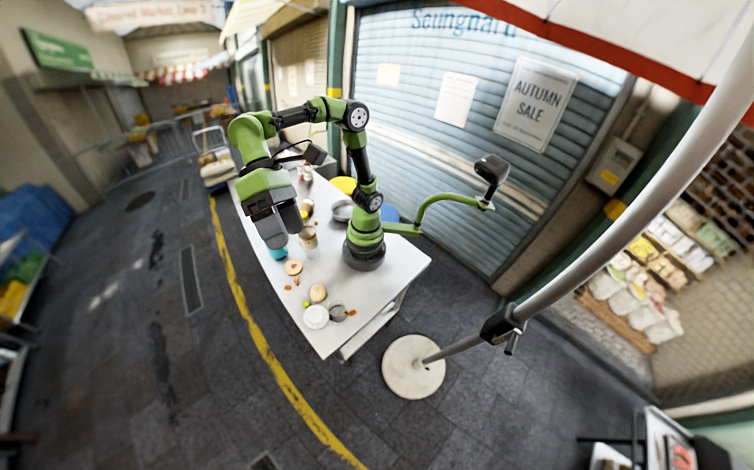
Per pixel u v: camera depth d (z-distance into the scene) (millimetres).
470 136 1363
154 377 617
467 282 1849
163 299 1044
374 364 1178
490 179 433
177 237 1563
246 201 206
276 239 231
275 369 1001
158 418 456
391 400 997
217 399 721
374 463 674
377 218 577
